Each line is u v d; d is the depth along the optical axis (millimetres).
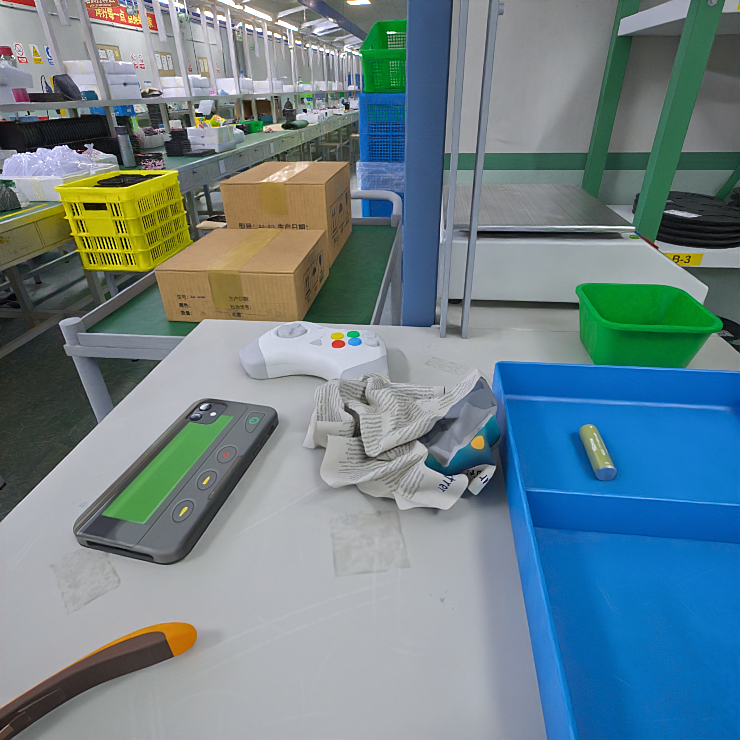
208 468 340
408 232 512
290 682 228
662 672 225
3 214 1813
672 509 279
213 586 272
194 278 687
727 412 400
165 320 733
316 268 797
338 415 358
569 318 575
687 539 290
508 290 584
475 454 312
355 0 12611
